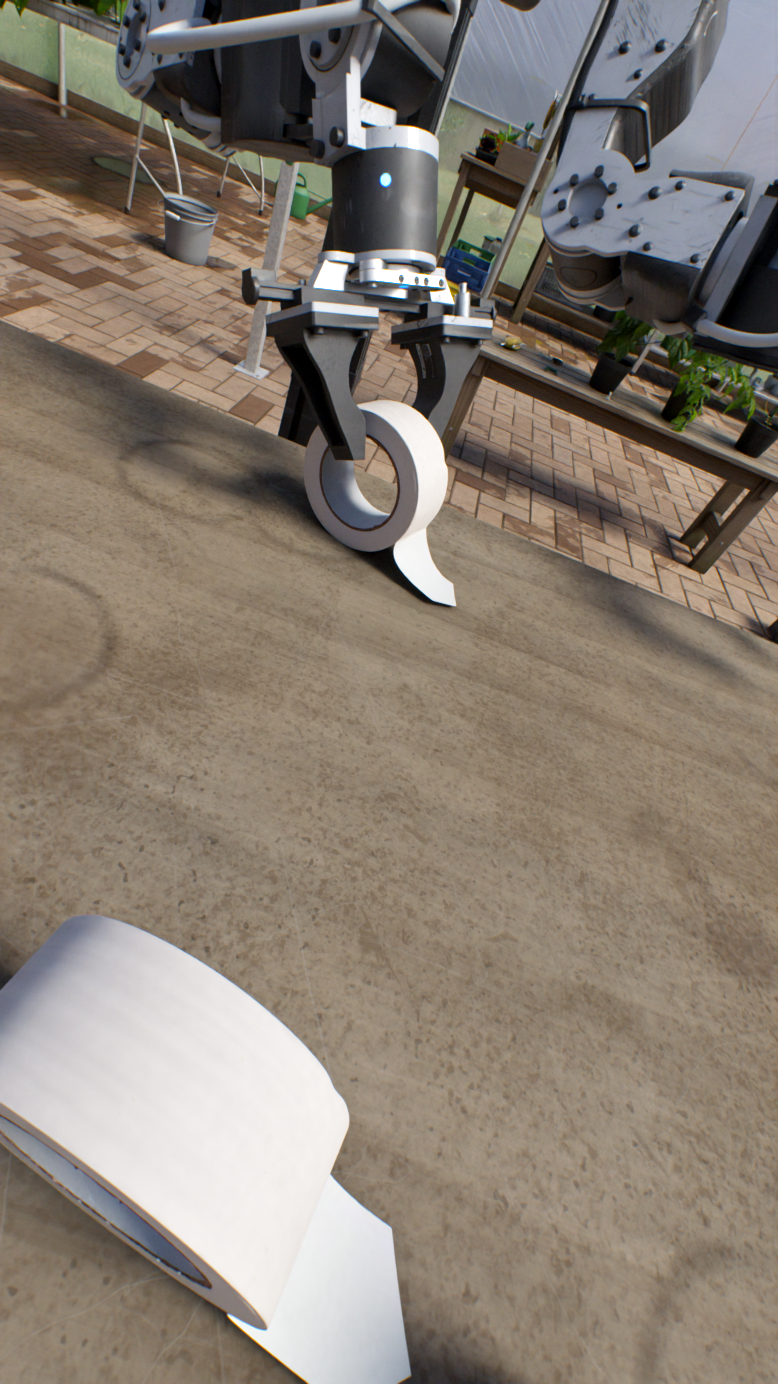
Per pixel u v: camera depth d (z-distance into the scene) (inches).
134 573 12.89
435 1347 6.37
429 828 10.78
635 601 18.94
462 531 18.56
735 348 15.74
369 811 10.64
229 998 4.85
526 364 88.43
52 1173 5.84
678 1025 9.68
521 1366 6.47
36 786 9.10
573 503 105.28
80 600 11.90
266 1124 4.56
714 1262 7.66
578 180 15.82
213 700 11.24
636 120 16.16
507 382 90.02
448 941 9.45
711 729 15.51
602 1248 7.39
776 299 14.82
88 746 9.82
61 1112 4.10
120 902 8.36
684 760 14.31
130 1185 3.94
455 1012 8.75
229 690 11.52
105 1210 5.85
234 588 13.55
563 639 16.23
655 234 15.21
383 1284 6.50
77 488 14.25
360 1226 6.75
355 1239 6.65
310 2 11.47
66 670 10.68
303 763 10.90
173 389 88.87
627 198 15.43
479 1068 8.33
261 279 11.68
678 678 16.67
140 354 93.17
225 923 8.60
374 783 11.09
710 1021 9.90
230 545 14.56
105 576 12.56
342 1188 6.83
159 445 16.62
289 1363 5.77
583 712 14.37
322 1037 8.00
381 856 10.11
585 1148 8.07
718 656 18.19
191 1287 5.61
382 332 138.97
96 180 151.34
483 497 95.84
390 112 12.46
